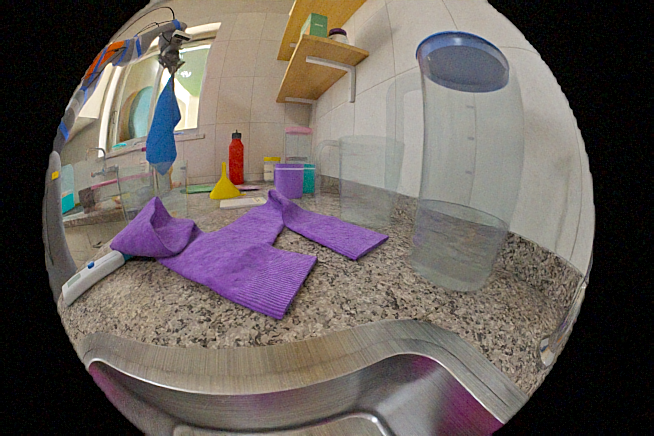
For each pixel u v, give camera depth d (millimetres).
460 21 93
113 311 62
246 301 112
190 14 377
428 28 169
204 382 51
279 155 989
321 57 412
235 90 776
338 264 178
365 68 408
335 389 73
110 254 108
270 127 919
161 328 74
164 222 212
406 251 208
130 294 88
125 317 65
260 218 279
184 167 763
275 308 107
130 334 56
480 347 65
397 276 157
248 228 240
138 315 74
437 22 140
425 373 72
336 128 645
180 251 159
